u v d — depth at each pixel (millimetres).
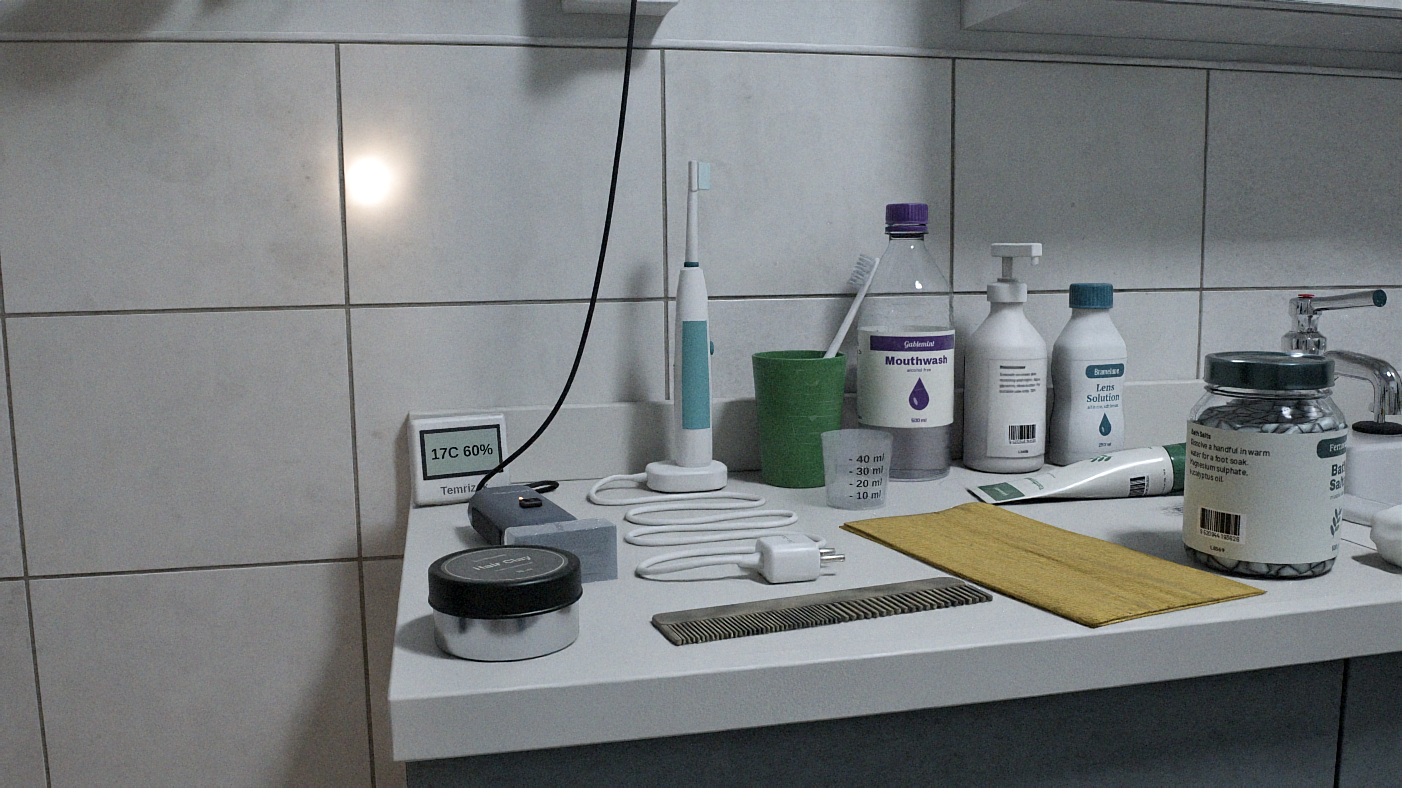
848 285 977
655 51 918
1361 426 1042
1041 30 975
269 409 886
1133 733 590
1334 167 1070
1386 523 646
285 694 915
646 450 938
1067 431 952
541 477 922
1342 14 899
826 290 973
